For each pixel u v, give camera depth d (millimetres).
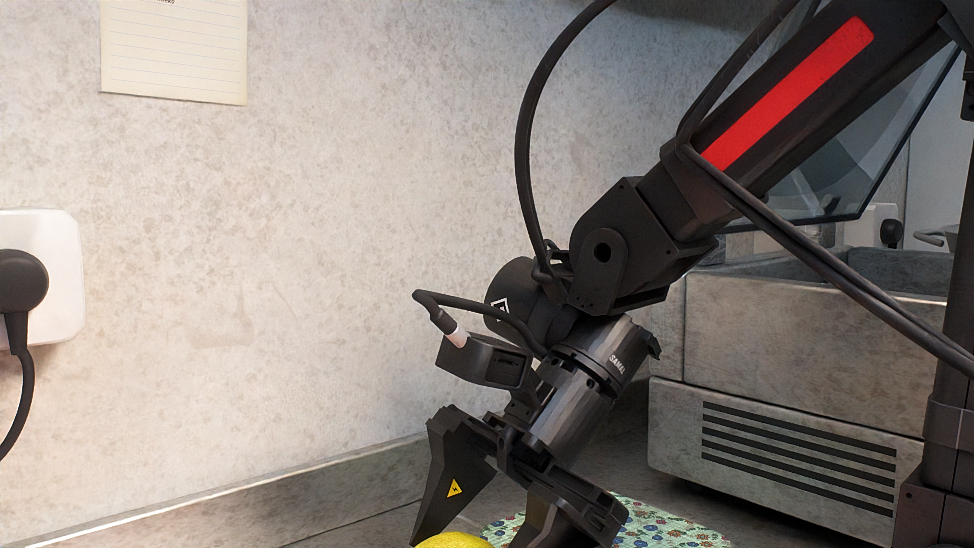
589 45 889
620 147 938
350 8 696
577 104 886
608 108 919
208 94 623
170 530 618
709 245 535
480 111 799
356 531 710
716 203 484
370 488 734
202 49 617
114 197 588
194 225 627
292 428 699
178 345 628
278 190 669
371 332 742
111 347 597
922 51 431
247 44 640
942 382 423
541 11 838
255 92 648
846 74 435
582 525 488
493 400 848
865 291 339
